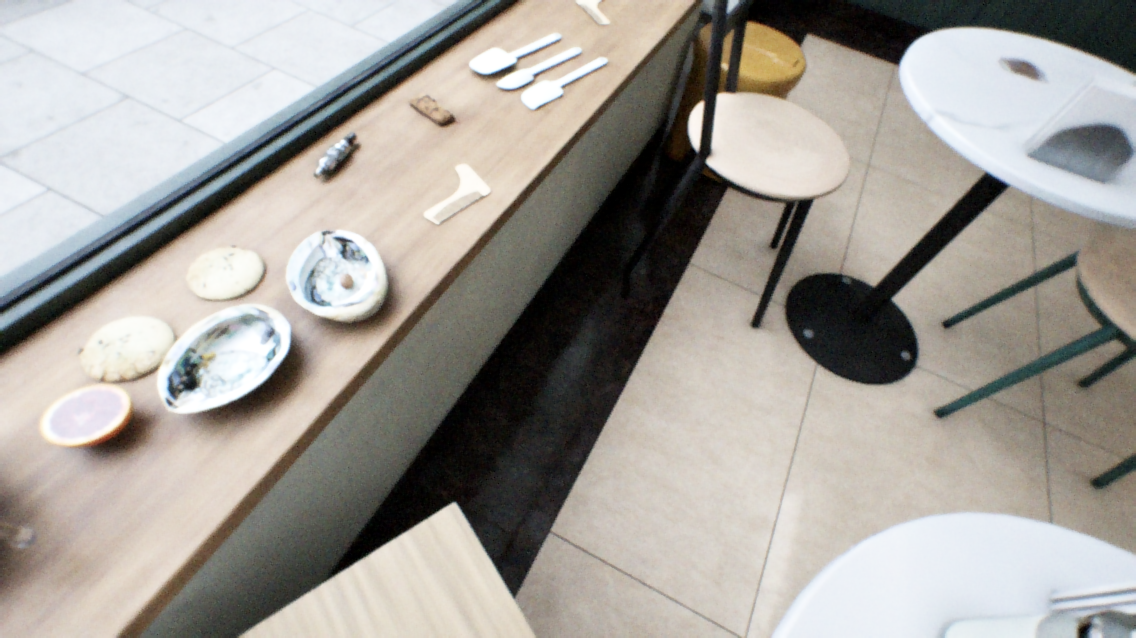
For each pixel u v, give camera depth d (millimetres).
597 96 1065
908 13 2663
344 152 848
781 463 1289
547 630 1021
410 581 610
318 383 636
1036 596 461
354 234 728
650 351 1425
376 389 791
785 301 1596
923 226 1895
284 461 590
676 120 1830
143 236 693
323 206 799
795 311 1556
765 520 1203
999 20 2536
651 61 1378
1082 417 1496
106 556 509
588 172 1313
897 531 477
